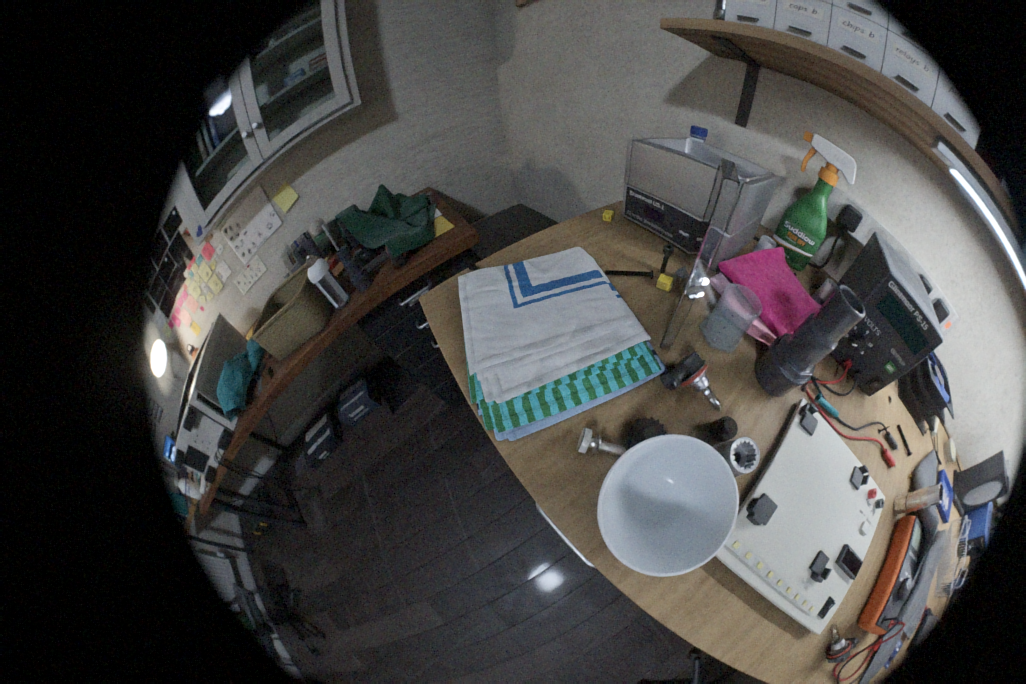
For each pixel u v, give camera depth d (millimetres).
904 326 120
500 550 727
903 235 159
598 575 687
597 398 205
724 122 319
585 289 259
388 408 1028
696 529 126
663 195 281
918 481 94
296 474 695
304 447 754
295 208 408
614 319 237
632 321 236
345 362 991
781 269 279
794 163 272
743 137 314
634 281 286
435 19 243
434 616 492
